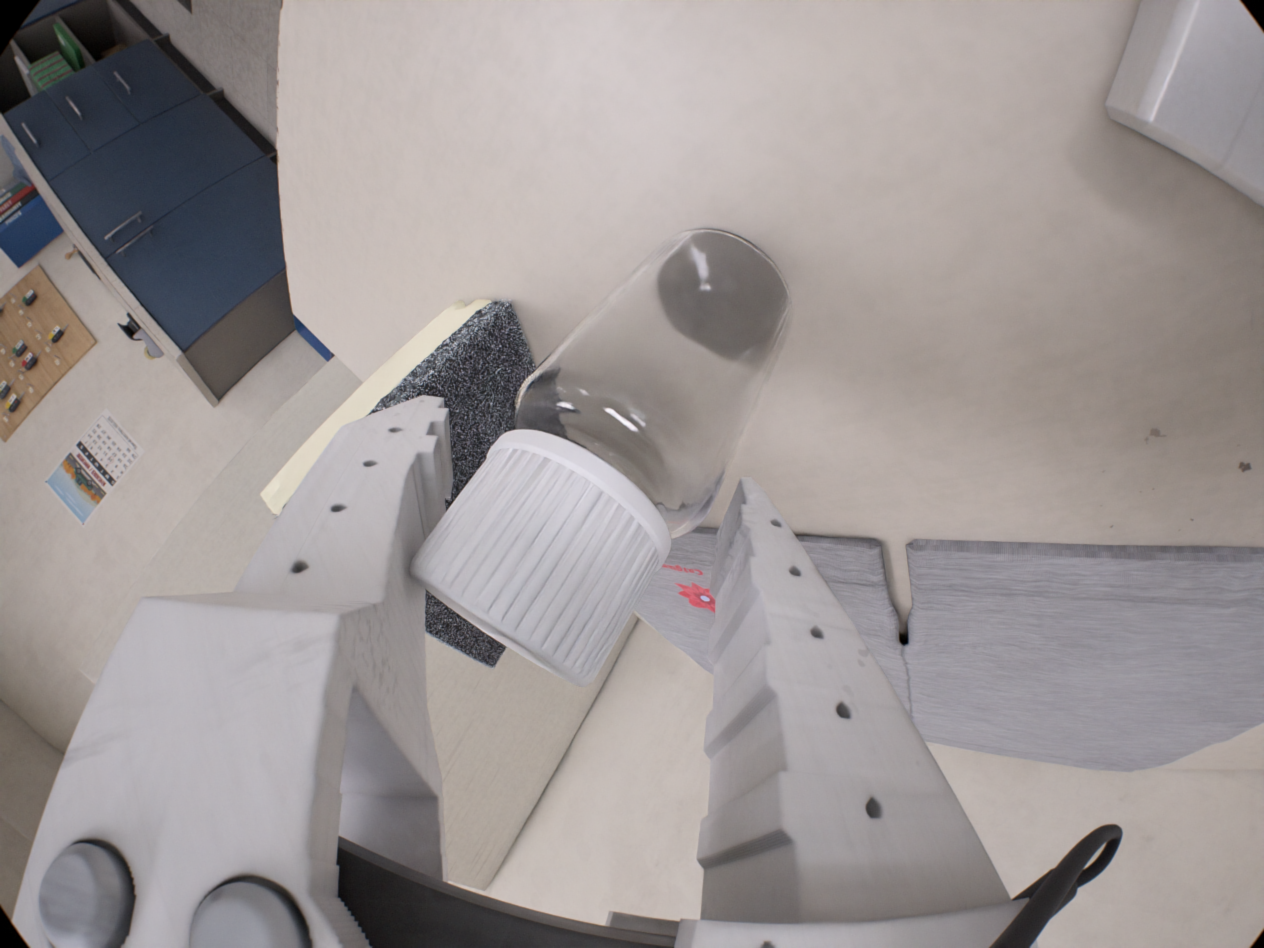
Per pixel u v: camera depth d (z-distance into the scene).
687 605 0.250
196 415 1.373
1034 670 0.128
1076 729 0.149
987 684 0.158
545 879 0.441
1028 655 0.125
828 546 0.139
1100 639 0.099
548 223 0.097
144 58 0.764
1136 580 0.077
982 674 0.153
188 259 1.014
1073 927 0.124
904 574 0.137
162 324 0.959
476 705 0.536
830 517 0.134
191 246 1.019
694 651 0.329
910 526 0.118
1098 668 0.105
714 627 0.063
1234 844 0.078
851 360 0.089
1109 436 0.064
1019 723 0.174
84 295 1.012
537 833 0.513
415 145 0.091
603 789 0.506
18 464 0.804
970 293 0.064
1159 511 0.065
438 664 0.517
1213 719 0.086
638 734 0.541
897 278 0.070
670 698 0.552
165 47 0.851
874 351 0.084
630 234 0.091
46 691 0.757
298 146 0.105
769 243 0.078
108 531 1.069
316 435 0.103
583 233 0.096
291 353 1.673
